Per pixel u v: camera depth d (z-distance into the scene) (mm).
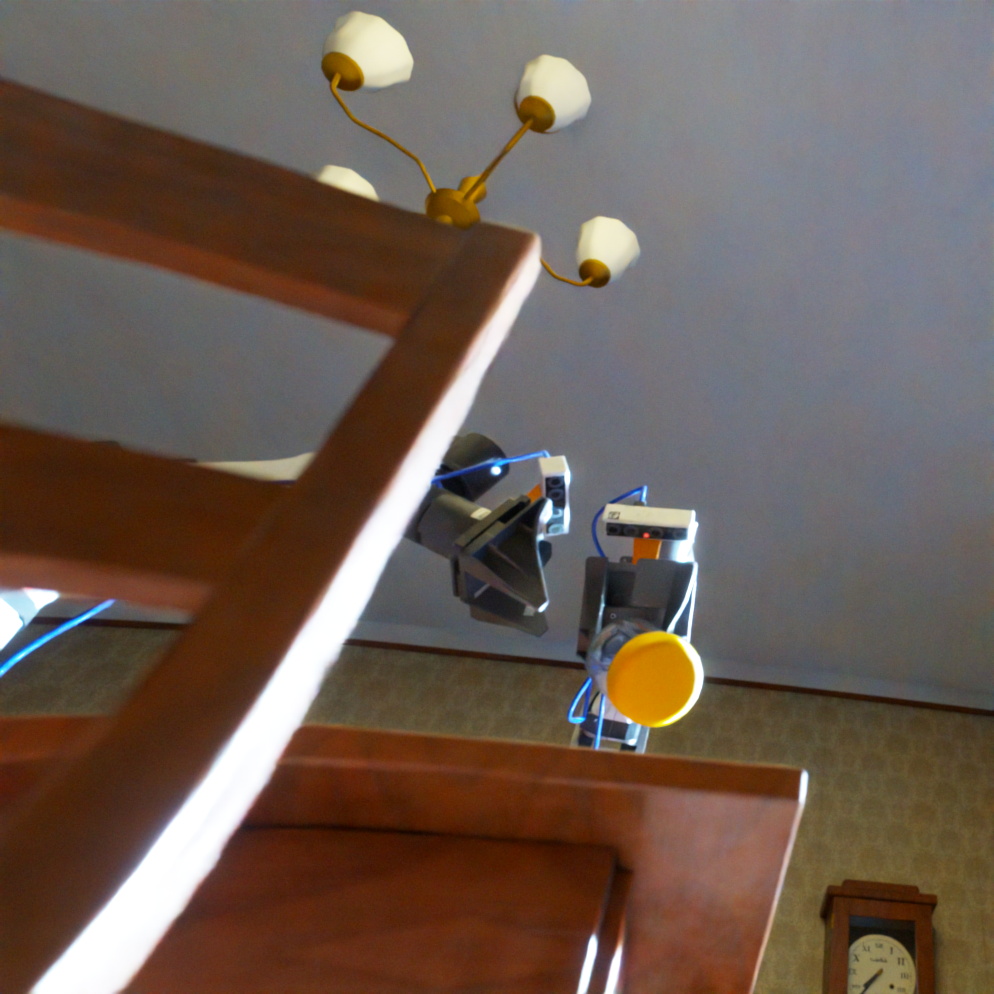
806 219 2526
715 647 3551
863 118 2370
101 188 367
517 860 541
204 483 300
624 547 3232
